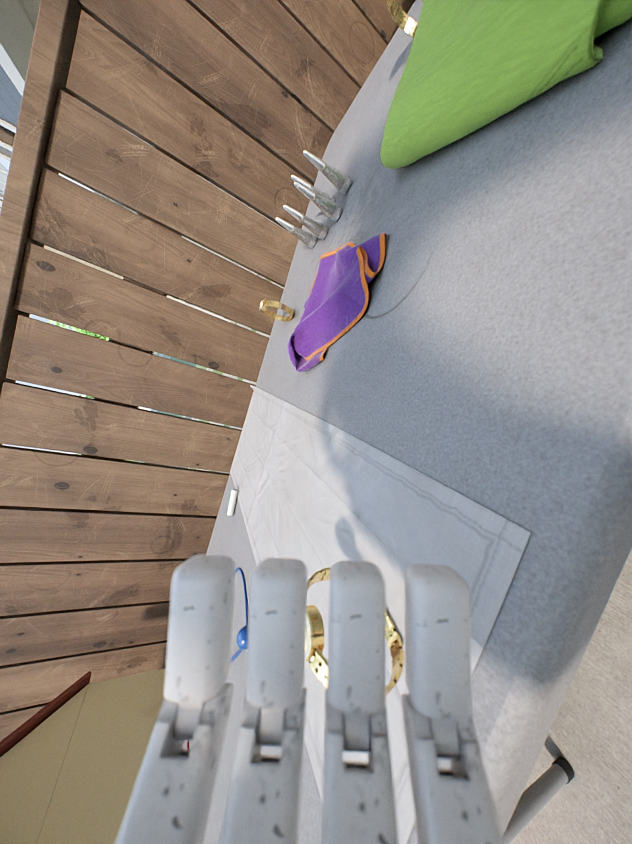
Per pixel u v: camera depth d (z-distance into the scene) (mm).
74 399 615
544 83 141
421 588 62
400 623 150
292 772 55
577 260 118
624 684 518
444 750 58
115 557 727
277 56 639
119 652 789
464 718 58
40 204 527
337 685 60
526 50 140
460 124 183
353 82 723
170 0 542
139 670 828
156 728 60
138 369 656
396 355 209
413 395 183
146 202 594
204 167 625
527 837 581
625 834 480
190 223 637
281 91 657
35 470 613
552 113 144
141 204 591
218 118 616
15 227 511
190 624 62
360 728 60
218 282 689
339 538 216
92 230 567
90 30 506
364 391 235
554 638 98
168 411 705
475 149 187
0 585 632
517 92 150
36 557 650
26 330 557
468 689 59
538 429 115
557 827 549
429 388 173
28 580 654
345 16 681
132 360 646
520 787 116
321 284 377
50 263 550
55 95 506
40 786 426
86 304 588
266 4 609
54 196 532
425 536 149
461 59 168
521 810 457
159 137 580
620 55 122
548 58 134
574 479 102
